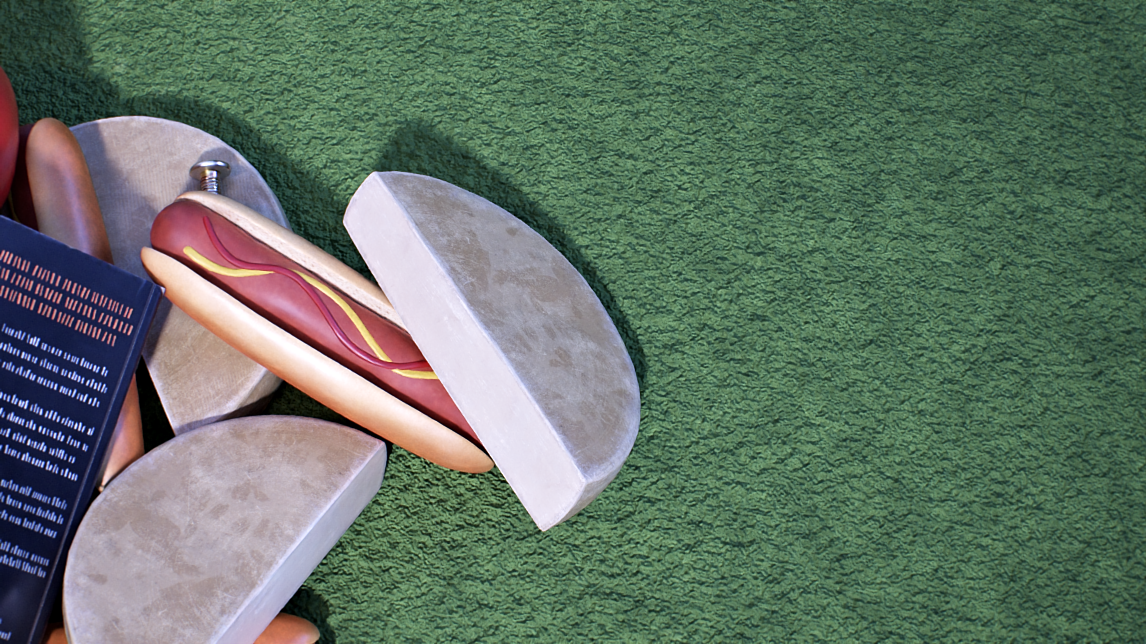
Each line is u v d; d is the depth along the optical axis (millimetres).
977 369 629
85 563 550
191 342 613
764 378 630
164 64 687
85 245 600
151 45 690
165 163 639
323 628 601
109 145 642
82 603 540
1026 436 619
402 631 600
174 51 689
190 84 683
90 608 539
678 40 683
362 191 603
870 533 608
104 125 645
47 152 604
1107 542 603
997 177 657
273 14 694
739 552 607
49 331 555
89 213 606
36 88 685
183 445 588
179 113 678
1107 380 626
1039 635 592
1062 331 633
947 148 662
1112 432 618
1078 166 658
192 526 566
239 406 608
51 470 558
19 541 552
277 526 569
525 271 608
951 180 657
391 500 618
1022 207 652
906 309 639
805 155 663
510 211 658
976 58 677
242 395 607
